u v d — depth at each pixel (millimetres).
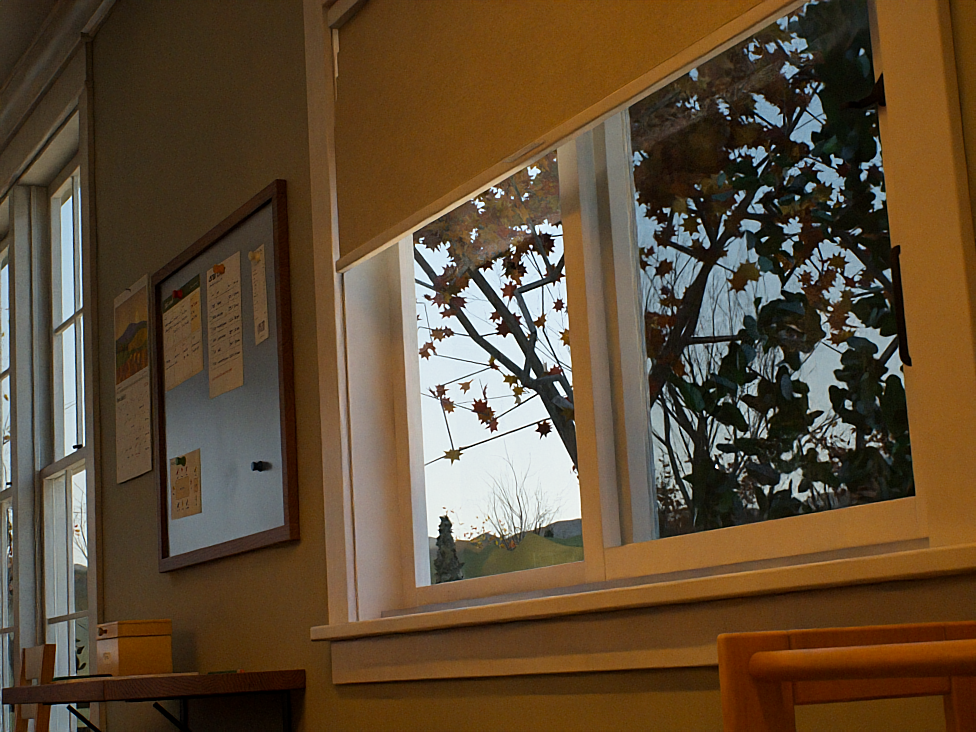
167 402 4026
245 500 3534
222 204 3748
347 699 3069
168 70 4128
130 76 4421
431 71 2803
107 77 4620
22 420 5449
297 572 3299
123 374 4389
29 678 4452
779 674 1452
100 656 3853
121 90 4494
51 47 5021
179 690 3133
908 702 1774
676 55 2150
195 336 3850
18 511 5394
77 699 3231
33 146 5263
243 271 3580
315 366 3245
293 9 3396
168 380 4021
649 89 2212
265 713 3433
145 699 3188
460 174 2700
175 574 3978
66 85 4942
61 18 4843
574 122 2369
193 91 3951
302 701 3259
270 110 3497
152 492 4156
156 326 4091
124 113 4462
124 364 4383
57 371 5483
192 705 3843
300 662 3274
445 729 2719
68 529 5152
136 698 3097
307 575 3253
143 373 4230
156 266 4175
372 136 3010
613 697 2280
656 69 2189
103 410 4570
